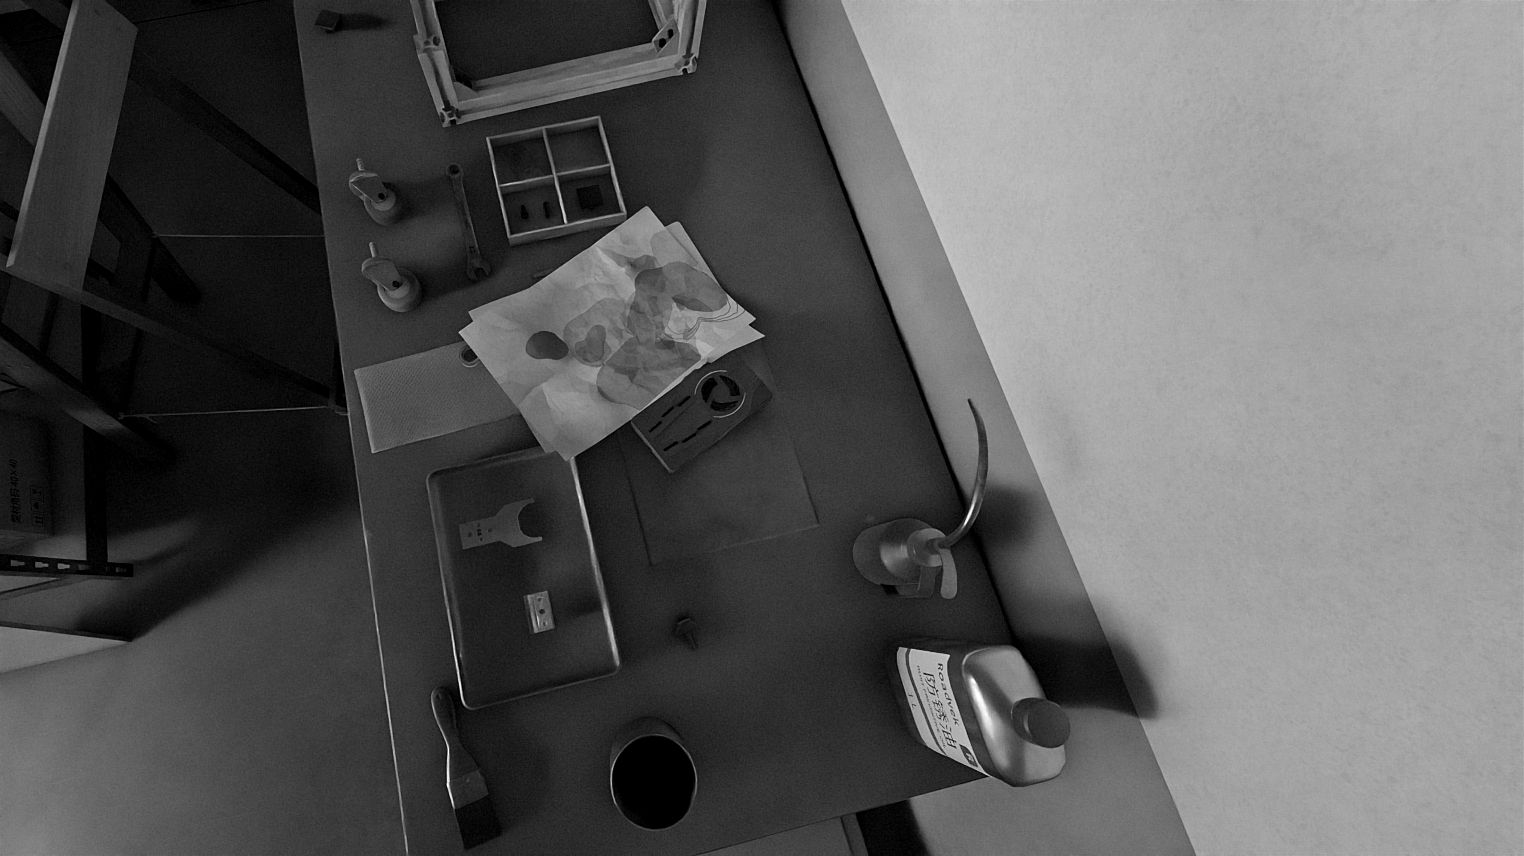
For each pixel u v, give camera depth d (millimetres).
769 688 579
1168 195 364
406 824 550
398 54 763
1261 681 374
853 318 675
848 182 710
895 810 995
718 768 562
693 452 609
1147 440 412
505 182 713
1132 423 420
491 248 695
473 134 733
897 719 573
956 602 599
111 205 1201
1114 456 440
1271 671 367
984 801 719
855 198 703
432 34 647
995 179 492
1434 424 274
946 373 610
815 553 611
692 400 622
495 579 601
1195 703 421
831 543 613
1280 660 360
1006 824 684
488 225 703
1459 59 243
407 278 658
